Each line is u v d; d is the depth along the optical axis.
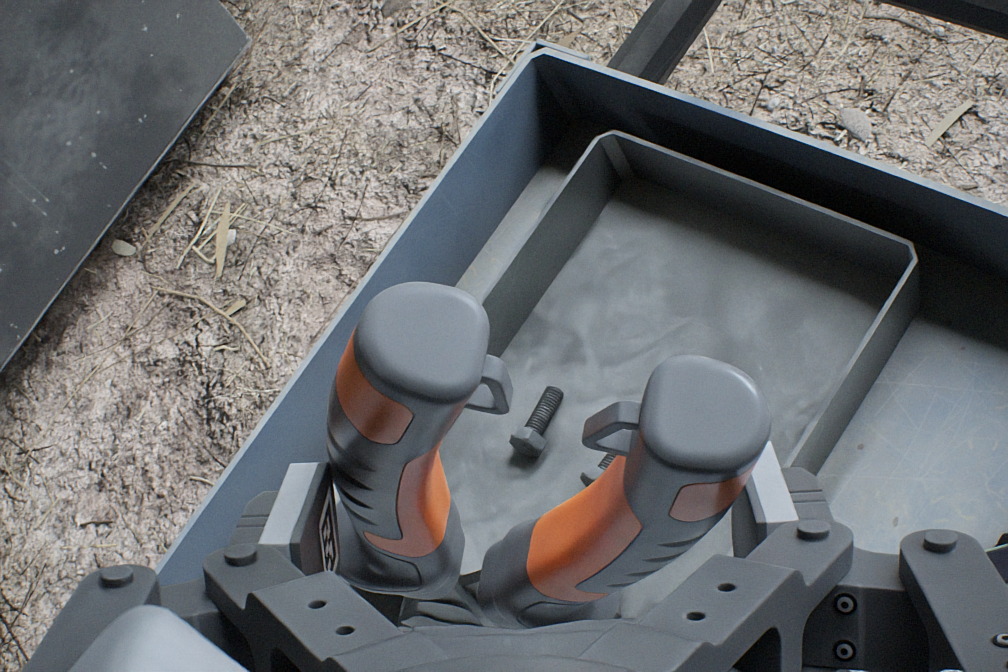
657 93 0.609
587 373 0.608
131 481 1.774
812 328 0.577
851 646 0.228
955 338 0.555
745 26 1.729
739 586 0.207
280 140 1.949
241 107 2.011
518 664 0.150
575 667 0.150
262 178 1.928
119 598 0.225
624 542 0.263
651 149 0.617
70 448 1.841
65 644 0.212
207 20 1.894
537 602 0.310
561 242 0.633
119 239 1.985
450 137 1.830
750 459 0.227
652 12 0.642
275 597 0.212
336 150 1.898
